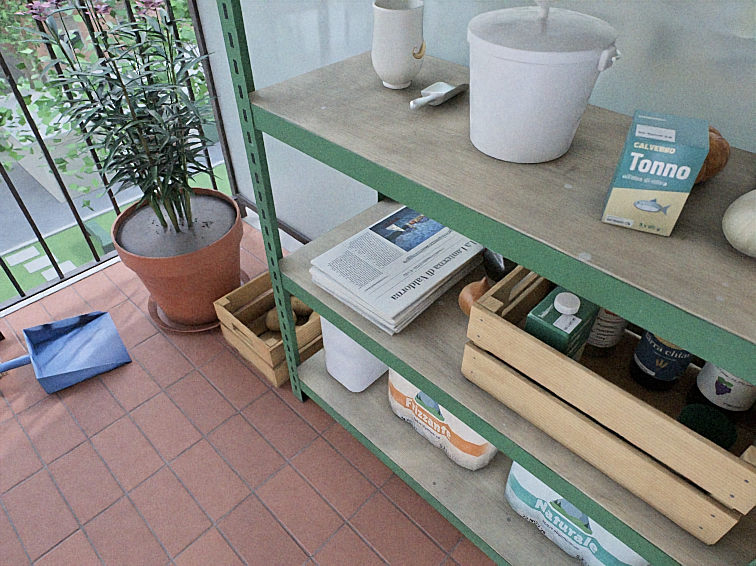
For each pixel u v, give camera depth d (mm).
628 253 524
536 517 991
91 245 1581
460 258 992
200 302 1466
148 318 1574
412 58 795
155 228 1426
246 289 1454
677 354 742
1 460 1233
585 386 650
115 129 1118
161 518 1127
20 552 1080
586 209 583
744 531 662
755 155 669
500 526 1010
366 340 924
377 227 1068
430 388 848
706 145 482
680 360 749
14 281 1469
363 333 920
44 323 1562
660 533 661
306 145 756
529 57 556
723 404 724
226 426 1294
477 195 606
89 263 1616
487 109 631
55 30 1095
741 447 735
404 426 1176
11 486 1185
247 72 819
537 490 933
